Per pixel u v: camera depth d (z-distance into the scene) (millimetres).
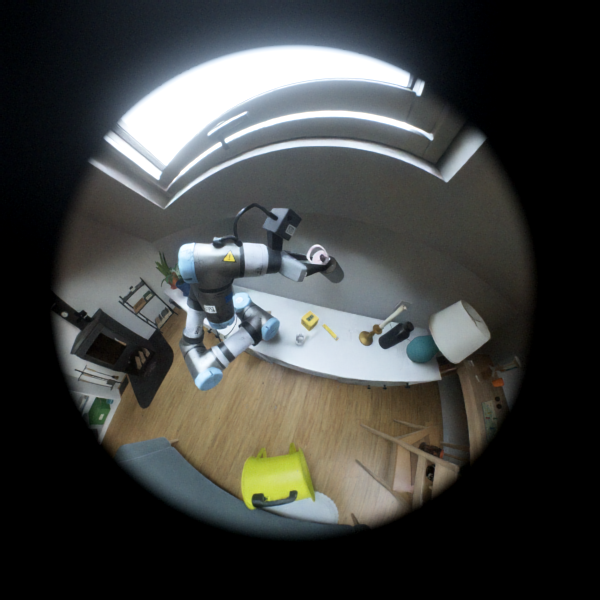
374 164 109
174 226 459
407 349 385
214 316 160
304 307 629
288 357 435
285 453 395
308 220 342
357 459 294
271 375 906
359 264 398
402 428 378
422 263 274
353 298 537
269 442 460
